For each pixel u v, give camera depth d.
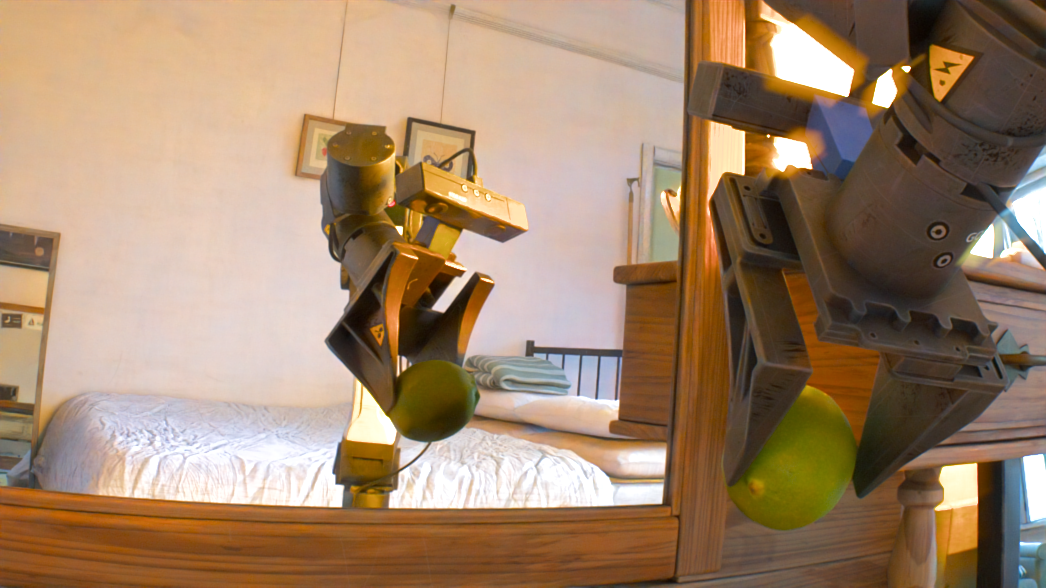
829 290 0.308
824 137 0.379
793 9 0.324
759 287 0.335
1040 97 0.256
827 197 0.352
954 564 0.848
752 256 0.342
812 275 0.322
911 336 0.306
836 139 0.372
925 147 0.286
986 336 0.309
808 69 0.825
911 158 0.293
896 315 0.305
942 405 0.327
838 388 0.522
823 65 0.837
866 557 0.717
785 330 0.320
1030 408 0.568
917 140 0.288
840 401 0.518
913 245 0.301
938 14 0.308
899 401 0.355
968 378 0.313
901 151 0.295
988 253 0.668
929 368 0.309
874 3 0.289
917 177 0.291
